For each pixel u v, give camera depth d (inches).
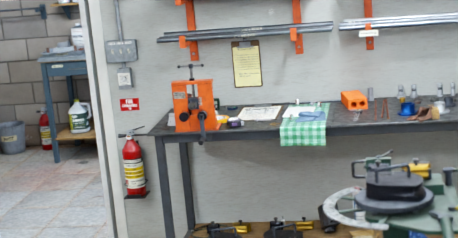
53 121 287.89
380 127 164.78
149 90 192.55
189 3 185.07
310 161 190.55
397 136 186.07
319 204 192.62
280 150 191.04
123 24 189.83
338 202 191.80
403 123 162.48
